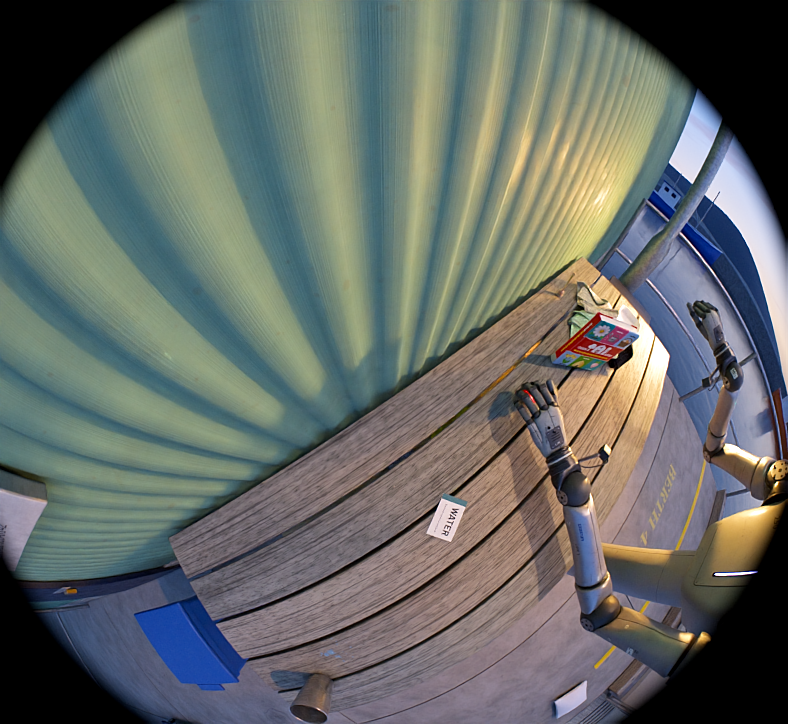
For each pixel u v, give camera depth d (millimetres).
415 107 95
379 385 509
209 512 469
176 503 315
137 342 108
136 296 95
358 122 100
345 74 68
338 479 455
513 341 588
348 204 152
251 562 369
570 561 344
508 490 435
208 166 75
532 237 383
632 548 333
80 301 60
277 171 99
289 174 102
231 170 88
